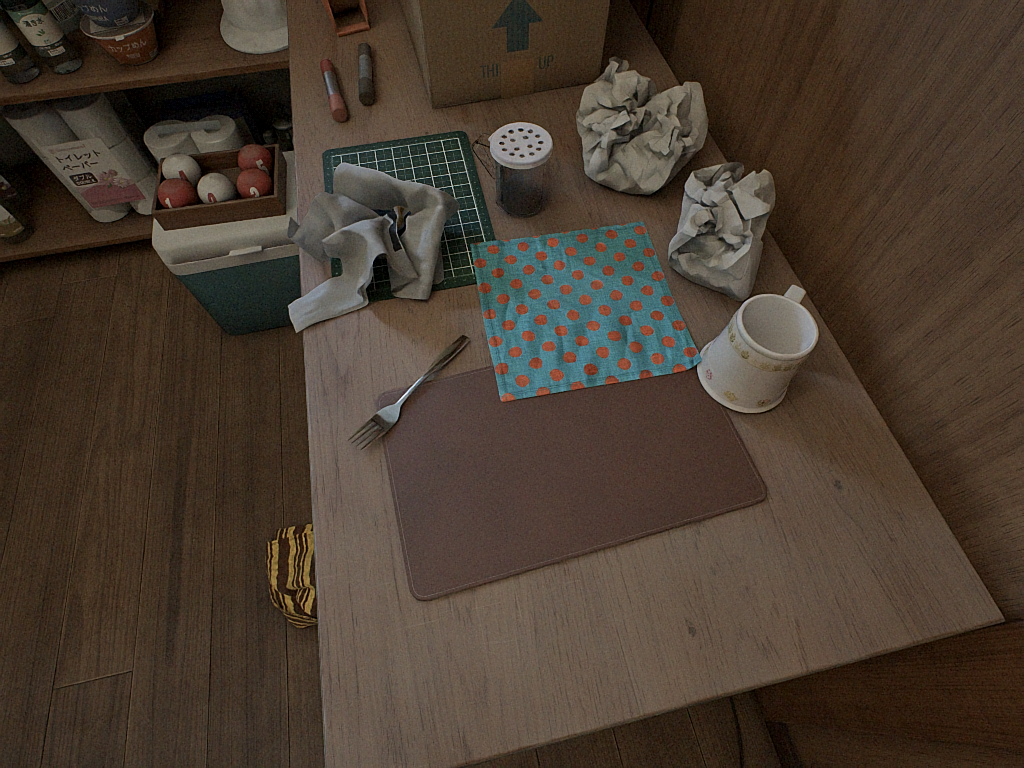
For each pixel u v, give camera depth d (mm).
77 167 1503
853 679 806
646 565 544
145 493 1364
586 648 508
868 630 515
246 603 1241
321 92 909
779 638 512
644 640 511
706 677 497
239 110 1648
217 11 1424
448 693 491
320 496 578
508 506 570
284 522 1329
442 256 734
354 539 557
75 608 1236
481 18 786
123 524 1327
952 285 549
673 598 529
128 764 1096
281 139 1663
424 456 597
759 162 813
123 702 1148
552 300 700
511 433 610
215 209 1263
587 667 501
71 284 1682
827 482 584
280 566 1251
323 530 561
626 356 656
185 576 1269
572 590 533
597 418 618
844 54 624
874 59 587
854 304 683
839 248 689
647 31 997
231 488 1370
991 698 579
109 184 1568
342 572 541
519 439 606
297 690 1158
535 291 707
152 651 1194
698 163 824
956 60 502
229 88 1761
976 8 477
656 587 534
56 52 1251
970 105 498
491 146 699
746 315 605
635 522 562
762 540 555
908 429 638
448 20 777
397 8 1031
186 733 1121
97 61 1319
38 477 1385
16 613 1231
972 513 577
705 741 1112
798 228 757
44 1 1312
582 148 841
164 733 1121
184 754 1104
